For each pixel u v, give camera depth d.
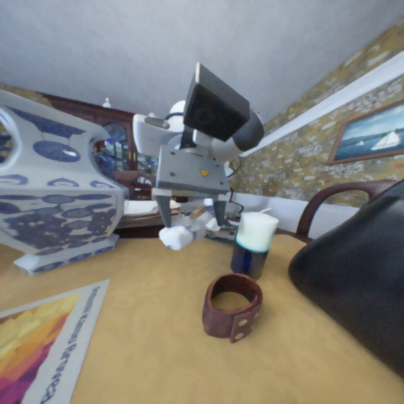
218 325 0.099
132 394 0.072
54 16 0.679
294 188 1.074
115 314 0.114
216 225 0.140
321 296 0.127
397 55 0.538
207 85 0.087
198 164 0.152
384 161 0.593
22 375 0.075
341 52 0.737
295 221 1.037
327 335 0.111
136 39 0.756
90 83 1.136
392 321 0.089
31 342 0.090
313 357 0.095
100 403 0.068
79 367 0.080
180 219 0.126
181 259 0.208
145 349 0.092
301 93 1.055
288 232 0.410
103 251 0.207
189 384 0.077
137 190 1.307
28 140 0.130
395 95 0.578
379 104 0.625
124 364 0.083
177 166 0.131
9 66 1.025
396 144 0.555
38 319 0.105
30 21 0.710
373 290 0.100
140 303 0.126
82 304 0.120
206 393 0.074
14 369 0.077
